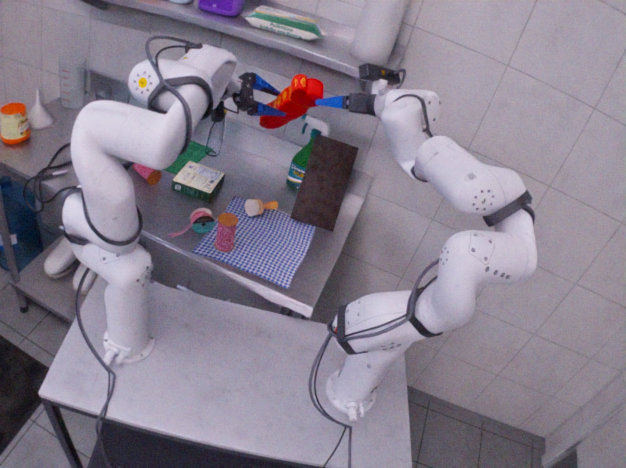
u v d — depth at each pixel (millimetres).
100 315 1080
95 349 1007
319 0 1313
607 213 1379
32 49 1744
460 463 1915
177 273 1310
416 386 2149
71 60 1717
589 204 1387
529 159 1381
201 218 1264
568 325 1676
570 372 1803
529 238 701
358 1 1279
